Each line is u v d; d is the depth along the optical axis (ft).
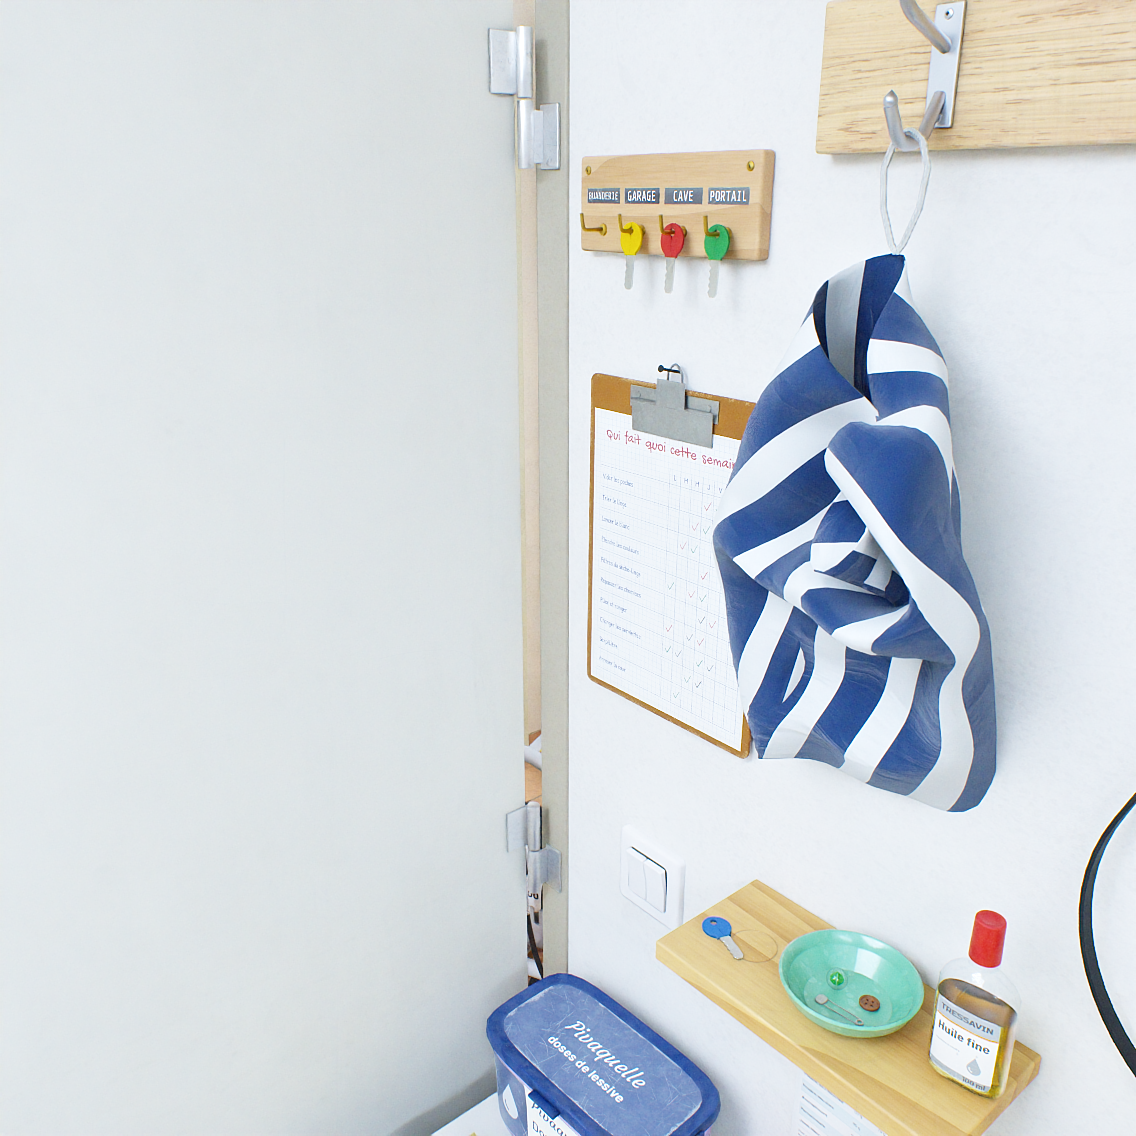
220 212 2.446
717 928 2.707
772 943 2.664
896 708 2.233
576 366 3.049
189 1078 3.042
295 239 2.577
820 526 1.968
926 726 2.129
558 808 3.616
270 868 3.025
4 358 2.243
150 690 2.650
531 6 8.828
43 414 2.321
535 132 2.889
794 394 1.998
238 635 2.764
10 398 2.271
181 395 2.502
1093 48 1.747
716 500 2.693
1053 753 2.145
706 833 3.052
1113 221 1.836
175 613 2.638
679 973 2.623
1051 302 1.949
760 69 2.335
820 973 2.537
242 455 2.639
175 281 2.424
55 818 2.583
